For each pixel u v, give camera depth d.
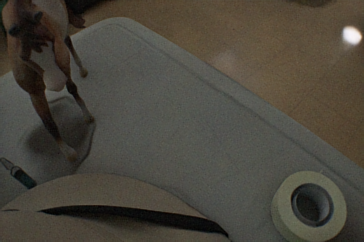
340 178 0.197
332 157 0.209
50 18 0.175
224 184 0.202
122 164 0.220
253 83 1.302
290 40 1.530
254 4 1.847
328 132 1.079
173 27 1.687
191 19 1.740
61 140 0.202
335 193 0.169
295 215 0.169
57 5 0.194
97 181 0.187
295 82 1.290
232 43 1.532
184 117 0.249
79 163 0.222
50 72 0.124
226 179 0.205
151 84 0.281
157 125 0.245
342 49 1.456
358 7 1.816
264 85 1.289
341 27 1.619
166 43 0.328
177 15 1.789
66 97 0.278
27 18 0.104
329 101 1.193
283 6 1.818
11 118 0.264
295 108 1.180
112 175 0.199
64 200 0.166
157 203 0.172
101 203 0.164
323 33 1.573
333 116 1.133
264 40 1.538
